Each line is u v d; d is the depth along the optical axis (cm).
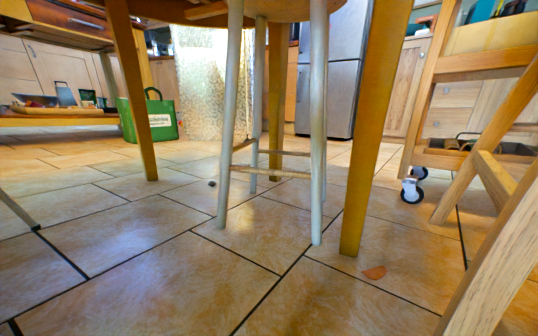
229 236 64.9
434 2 211.4
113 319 41.1
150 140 101.5
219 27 97.2
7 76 285.1
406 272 53.2
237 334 38.4
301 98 233.4
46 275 51.1
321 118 53.6
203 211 78.9
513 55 64.3
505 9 166.7
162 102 192.8
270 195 93.6
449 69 71.1
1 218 73.4
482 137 57.6
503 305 27.8
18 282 49.6
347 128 215.6
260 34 69.4
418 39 188.9
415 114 78.2
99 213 76.6
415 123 78.8
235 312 42.1
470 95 180.9
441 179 118.5
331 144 209.7
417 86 196.4
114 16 84.4
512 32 65.4
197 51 183.6
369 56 42.4
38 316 42.3
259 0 57.9
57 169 118.7
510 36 65.6
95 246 60.1
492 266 27.9
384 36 40.9
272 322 40.4
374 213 80.6
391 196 95.7
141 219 73.1
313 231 61.0
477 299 28.8
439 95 190.3
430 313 43.5
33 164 125.3
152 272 51.4
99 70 345.1
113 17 84.3
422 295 47.3
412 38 189.8
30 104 163.2
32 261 55.3
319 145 55.0
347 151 181.2
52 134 211.2
